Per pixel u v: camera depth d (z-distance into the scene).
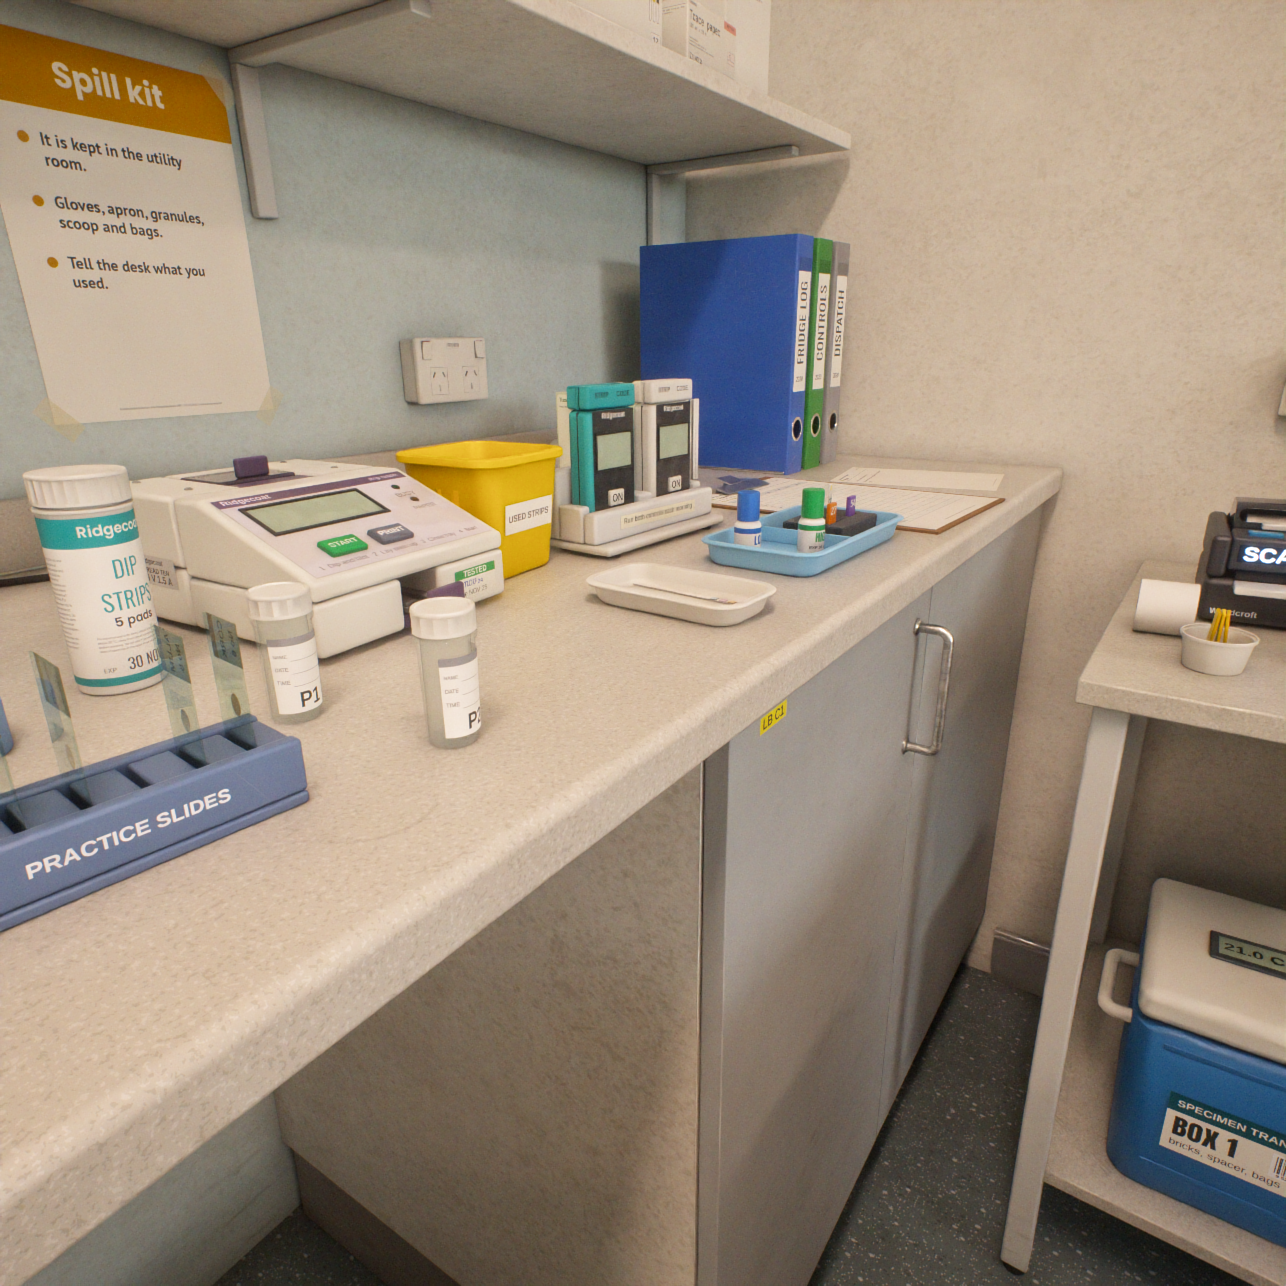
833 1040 0.858
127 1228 0.960
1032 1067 0.974
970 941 1.564
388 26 0.726
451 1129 0.864
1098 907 1.368
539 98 0.987
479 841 0.338
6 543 0.730
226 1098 0.252
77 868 0.304
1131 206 1.136
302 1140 1.078
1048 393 1.248
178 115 0.797
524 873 0.351
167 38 0.781
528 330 1.218
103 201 0.760
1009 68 1.170
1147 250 1.140
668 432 0.842
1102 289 1.178
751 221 1.422
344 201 0.949
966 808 1.220
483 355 1.106
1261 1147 0.911
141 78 0.768
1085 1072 1.145
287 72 0.874
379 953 0.292
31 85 0.706
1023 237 1.213
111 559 0.463
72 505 0.447
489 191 1.115
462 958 0.770
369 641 0.547
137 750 0.350
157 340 0.815
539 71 0.888
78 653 0.473
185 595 0.573
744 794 0.571
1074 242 1.181
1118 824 1.315
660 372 1.294
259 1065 0.260
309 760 0.406
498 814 0.358
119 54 0.752
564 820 0.368
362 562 0.538
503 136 1.119
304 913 0.298
